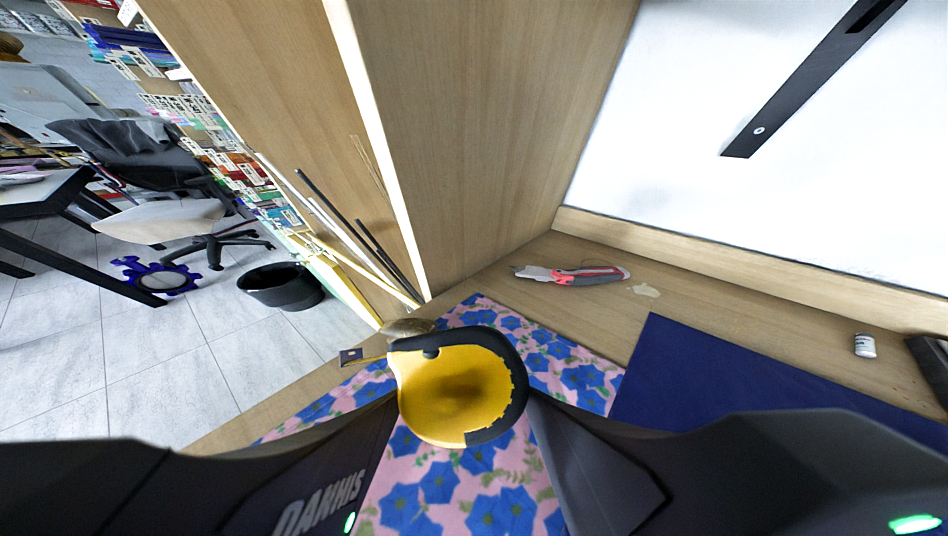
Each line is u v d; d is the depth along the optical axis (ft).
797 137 0.716
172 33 0.732
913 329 0.790
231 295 4.329
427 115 0.431
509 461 0.478
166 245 5.667
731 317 0.853
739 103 0.738
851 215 0.754
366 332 3.747
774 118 0.694
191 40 0.762
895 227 0.719
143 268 3.789
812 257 0.874
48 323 3.664
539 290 0.940
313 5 0.899
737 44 0.671
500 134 0.604
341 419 0.238
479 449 0.493
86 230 6.126
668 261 1.132
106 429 2.547
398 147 0.428
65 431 2.518
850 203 0.739
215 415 2.697
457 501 0.427
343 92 1.122
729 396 0.606
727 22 0.657
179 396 2.852
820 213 0.790
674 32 0.722
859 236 0.773
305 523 0.167
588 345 0.728
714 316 0.854
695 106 0.797
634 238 1.156
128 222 3.940
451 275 0.876
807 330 0.814
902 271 0.768
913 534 0.392
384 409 0.309
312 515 0.174
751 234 0.935
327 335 3.672
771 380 0.648
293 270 4.094
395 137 0.413
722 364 0.684
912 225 0.698
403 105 0.390
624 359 0.691
